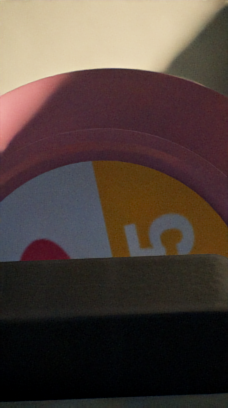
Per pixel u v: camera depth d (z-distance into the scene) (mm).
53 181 156
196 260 77
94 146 156
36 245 156
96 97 171
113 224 155
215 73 305
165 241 155
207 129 169
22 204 156
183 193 155
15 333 72
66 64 309
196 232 154
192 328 72
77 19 309
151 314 72
